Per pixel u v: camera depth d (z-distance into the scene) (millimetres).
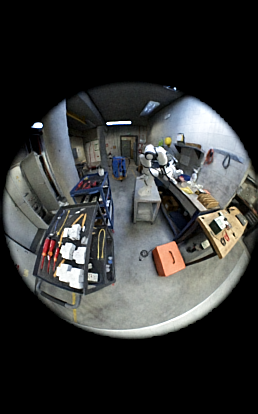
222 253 293
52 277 183
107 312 423
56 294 406
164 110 1037
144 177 1462
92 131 2926
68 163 700
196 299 417
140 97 674
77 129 2217
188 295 511
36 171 715
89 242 357
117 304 530
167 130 1390
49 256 250
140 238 1275
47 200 1215
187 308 358
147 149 616
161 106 948
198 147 751
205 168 836
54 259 248
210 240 425
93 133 3037
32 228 838
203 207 674
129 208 1811
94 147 3701
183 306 403
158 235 1306
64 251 280
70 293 511
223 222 405
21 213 588
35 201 1010
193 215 768
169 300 527
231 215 562
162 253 827
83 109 658
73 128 1913
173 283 704
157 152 622
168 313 378
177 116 827
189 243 971
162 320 310
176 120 927
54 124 268
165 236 1284
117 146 3941
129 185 2656
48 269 200
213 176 730
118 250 1119
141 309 478
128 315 412
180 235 1047
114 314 412
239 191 374
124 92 493
